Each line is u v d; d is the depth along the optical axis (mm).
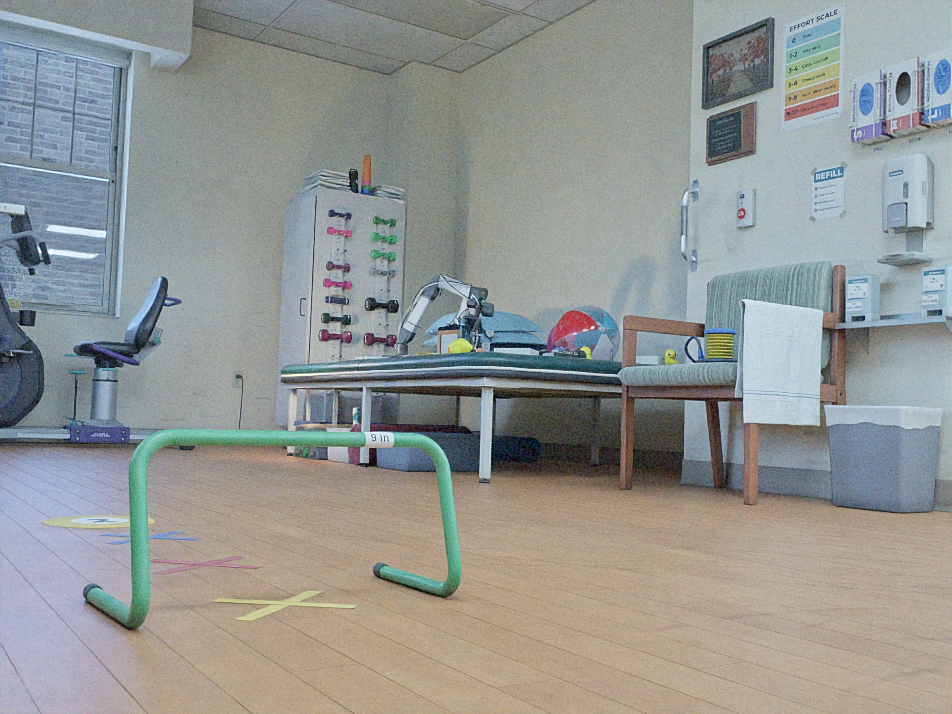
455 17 6206
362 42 6687
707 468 3940
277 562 1591
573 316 4567
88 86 8582
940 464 3101
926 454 2996
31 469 3558
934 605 1404
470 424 6800
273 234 6761
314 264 5804
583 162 5895
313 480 3485
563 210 6036
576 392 4493
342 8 6136
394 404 6075
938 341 3132
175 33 6004
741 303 3087
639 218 5435
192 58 6482
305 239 5871
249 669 933
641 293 5383
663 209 5274
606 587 1460
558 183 6098
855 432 3059
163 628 1093
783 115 3723
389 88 7292
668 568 1671
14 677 880
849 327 3245
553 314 6059
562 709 839
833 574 1668
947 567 1802
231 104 6622
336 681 902
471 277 6908
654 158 5360
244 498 2699
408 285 6912
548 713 826
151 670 918
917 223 3128
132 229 6231
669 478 4369
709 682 943
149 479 3271
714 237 3990
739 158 3901
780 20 3766
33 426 5868
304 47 6815
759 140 3818
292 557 1651
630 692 899
